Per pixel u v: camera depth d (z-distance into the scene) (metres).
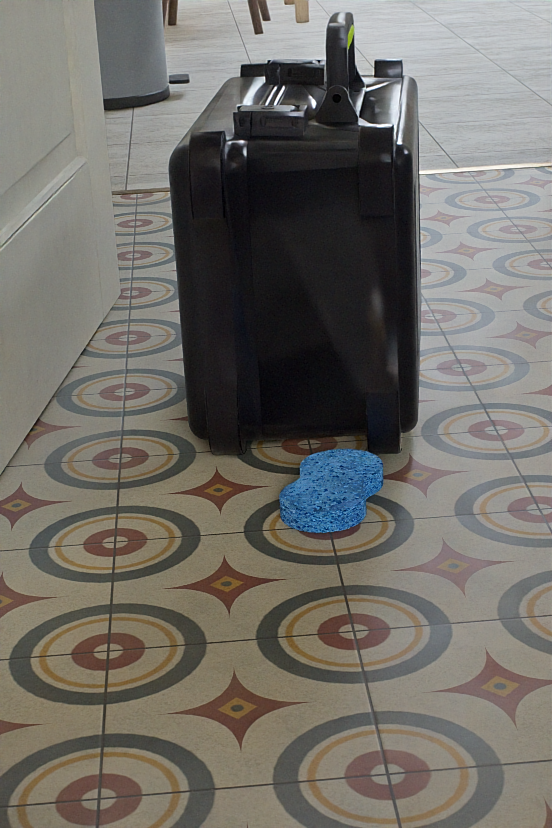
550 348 1.858
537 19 4.613
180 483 1.537
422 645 1.218
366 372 1.538
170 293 2.152
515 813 1.010
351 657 1.206
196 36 4.643
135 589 1.331
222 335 1.537
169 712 1.145
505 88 3.541
